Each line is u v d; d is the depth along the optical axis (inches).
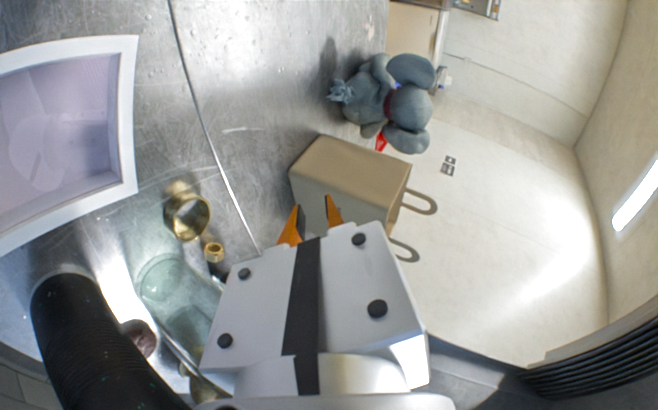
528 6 65.17
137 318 8.78
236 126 11.37
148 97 6.60
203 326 14.14
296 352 2.16
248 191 14.27
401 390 2.03
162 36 5.87
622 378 6.38
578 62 66.22
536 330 42.94
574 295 46.57
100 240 6.42
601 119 67.20
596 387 8.73
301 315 2.64
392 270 3.09
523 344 41.43
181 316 11.89
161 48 6.10
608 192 58.26
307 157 17.93
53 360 2.42
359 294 2.92
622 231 44.97
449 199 70.91
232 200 13.26
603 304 41.90
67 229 4.96
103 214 6.36
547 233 61.35
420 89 17.21
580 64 66.04
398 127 19.52
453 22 93.58
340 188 16.03
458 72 111.84
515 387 17.68
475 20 86.61
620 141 51.71
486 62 99.10
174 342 11.69
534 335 42.23
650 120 30.80
